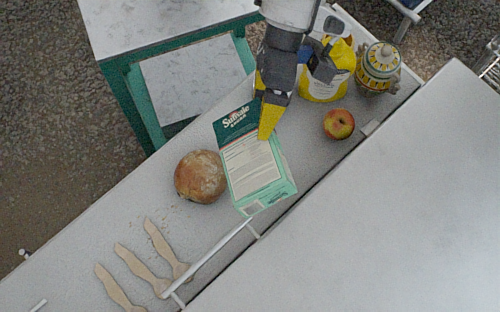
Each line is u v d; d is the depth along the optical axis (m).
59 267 0.933
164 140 1.735
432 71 2.087
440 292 0.819
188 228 0.961
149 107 1.772
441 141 0.900
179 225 0.962
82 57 2.074
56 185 1.905
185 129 1.043
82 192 1.898
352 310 0.807
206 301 0.807
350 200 0.863
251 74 1.085
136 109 1.322
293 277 0.821
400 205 0.862
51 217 1.867
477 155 0.893
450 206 0.863
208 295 0.810
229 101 1.044
